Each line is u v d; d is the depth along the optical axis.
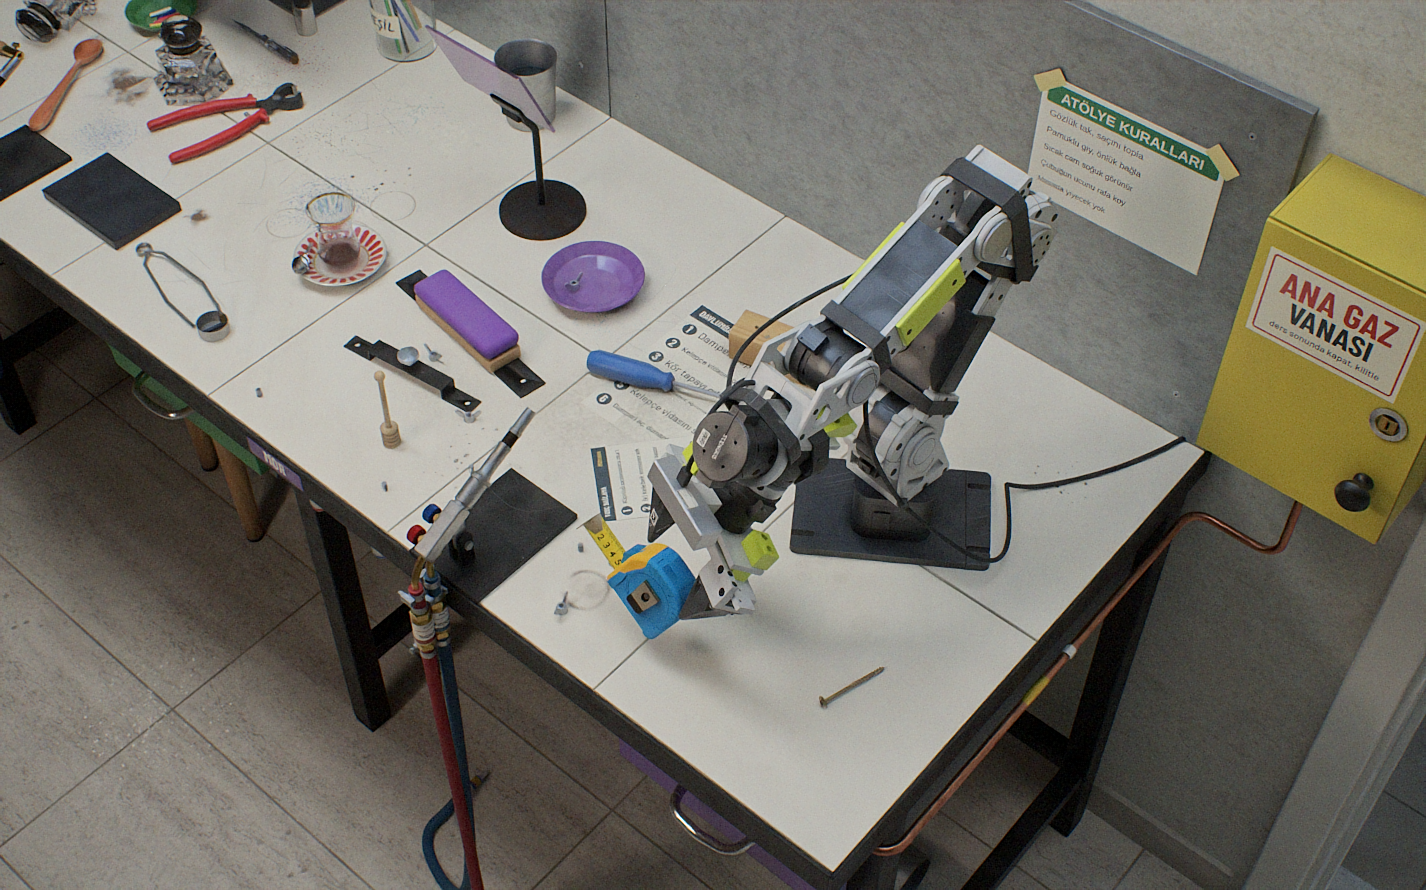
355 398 1.947
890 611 1.759
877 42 1.881
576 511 1.841
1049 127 1.783
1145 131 1.703
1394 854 2.450
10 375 2.865
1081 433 1.924
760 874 2.418
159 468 2.902
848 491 1.850
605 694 1.688
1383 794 2.515
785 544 1.815
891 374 1.683
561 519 1.823
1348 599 1.912
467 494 1.727
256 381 1.963
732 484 1.582
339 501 1.846
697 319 2.038
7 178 2.181
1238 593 2.027
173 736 2.556
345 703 2.598
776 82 2.029
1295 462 1.675
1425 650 1.861
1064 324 1.939
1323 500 1.679
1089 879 2.419
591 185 2.198
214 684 2.617
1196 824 2.351
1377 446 1.595
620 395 1.954
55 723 2.568
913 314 1.537
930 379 1.666
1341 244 1.508
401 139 2.255
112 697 2.600
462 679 2.629
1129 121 1.709
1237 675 2.113
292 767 2.523
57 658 2.645
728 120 2.129
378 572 2.762
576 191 2.176
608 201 2.178
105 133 2.256
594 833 2.458
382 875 2.410
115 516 2.832
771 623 1.747
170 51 2.269
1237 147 1.642
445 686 1.895
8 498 2.855
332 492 1.861
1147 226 1.772
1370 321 1.518
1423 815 2.492
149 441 2.942
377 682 2.500
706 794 1.638
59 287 2.061
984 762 2.542
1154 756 2.325
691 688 1.694
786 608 1.760
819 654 1.722
